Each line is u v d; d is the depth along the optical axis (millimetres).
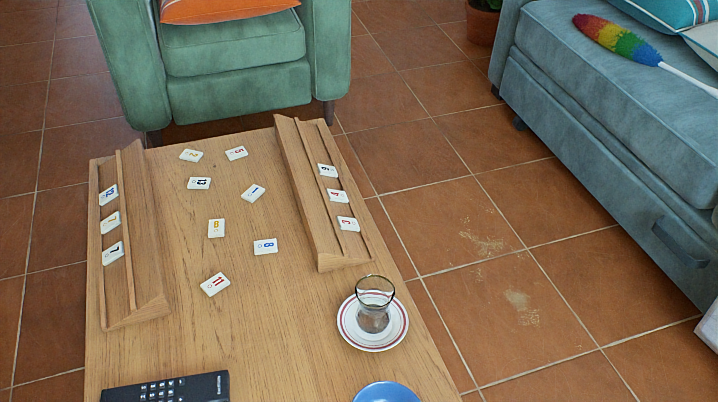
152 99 1553
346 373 779
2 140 1817
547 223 1598
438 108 2010
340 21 1580
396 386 722
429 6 2628
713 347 1244
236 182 1064
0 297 1368
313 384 766
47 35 2336
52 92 2027
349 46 1662
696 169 1223
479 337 1317
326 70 1677
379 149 1829
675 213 1327
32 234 1521
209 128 1891
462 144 1859
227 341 812
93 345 802
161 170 1085
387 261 930
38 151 1780
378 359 796
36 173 1703
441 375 781
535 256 1506
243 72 1626
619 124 1419
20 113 1928
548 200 1669
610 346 1307
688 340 1324
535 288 1427
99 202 996
